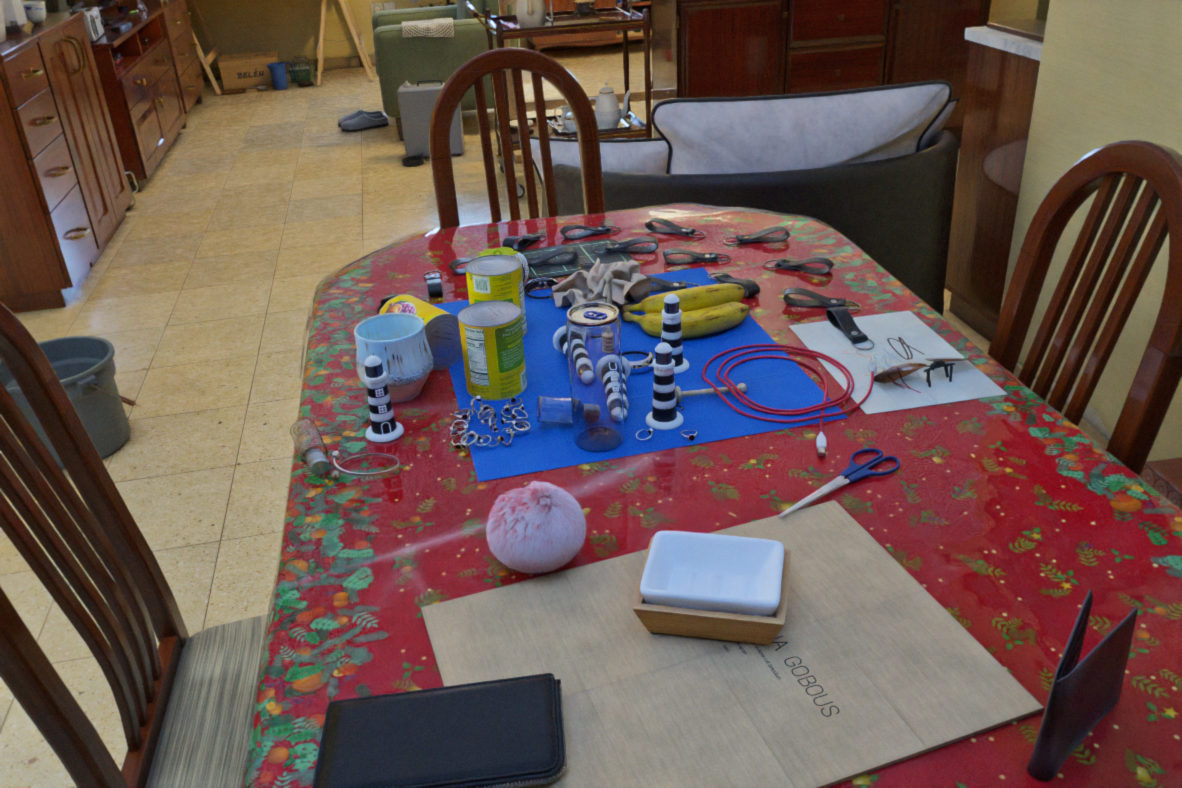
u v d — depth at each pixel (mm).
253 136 5703
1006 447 1072
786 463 1065
